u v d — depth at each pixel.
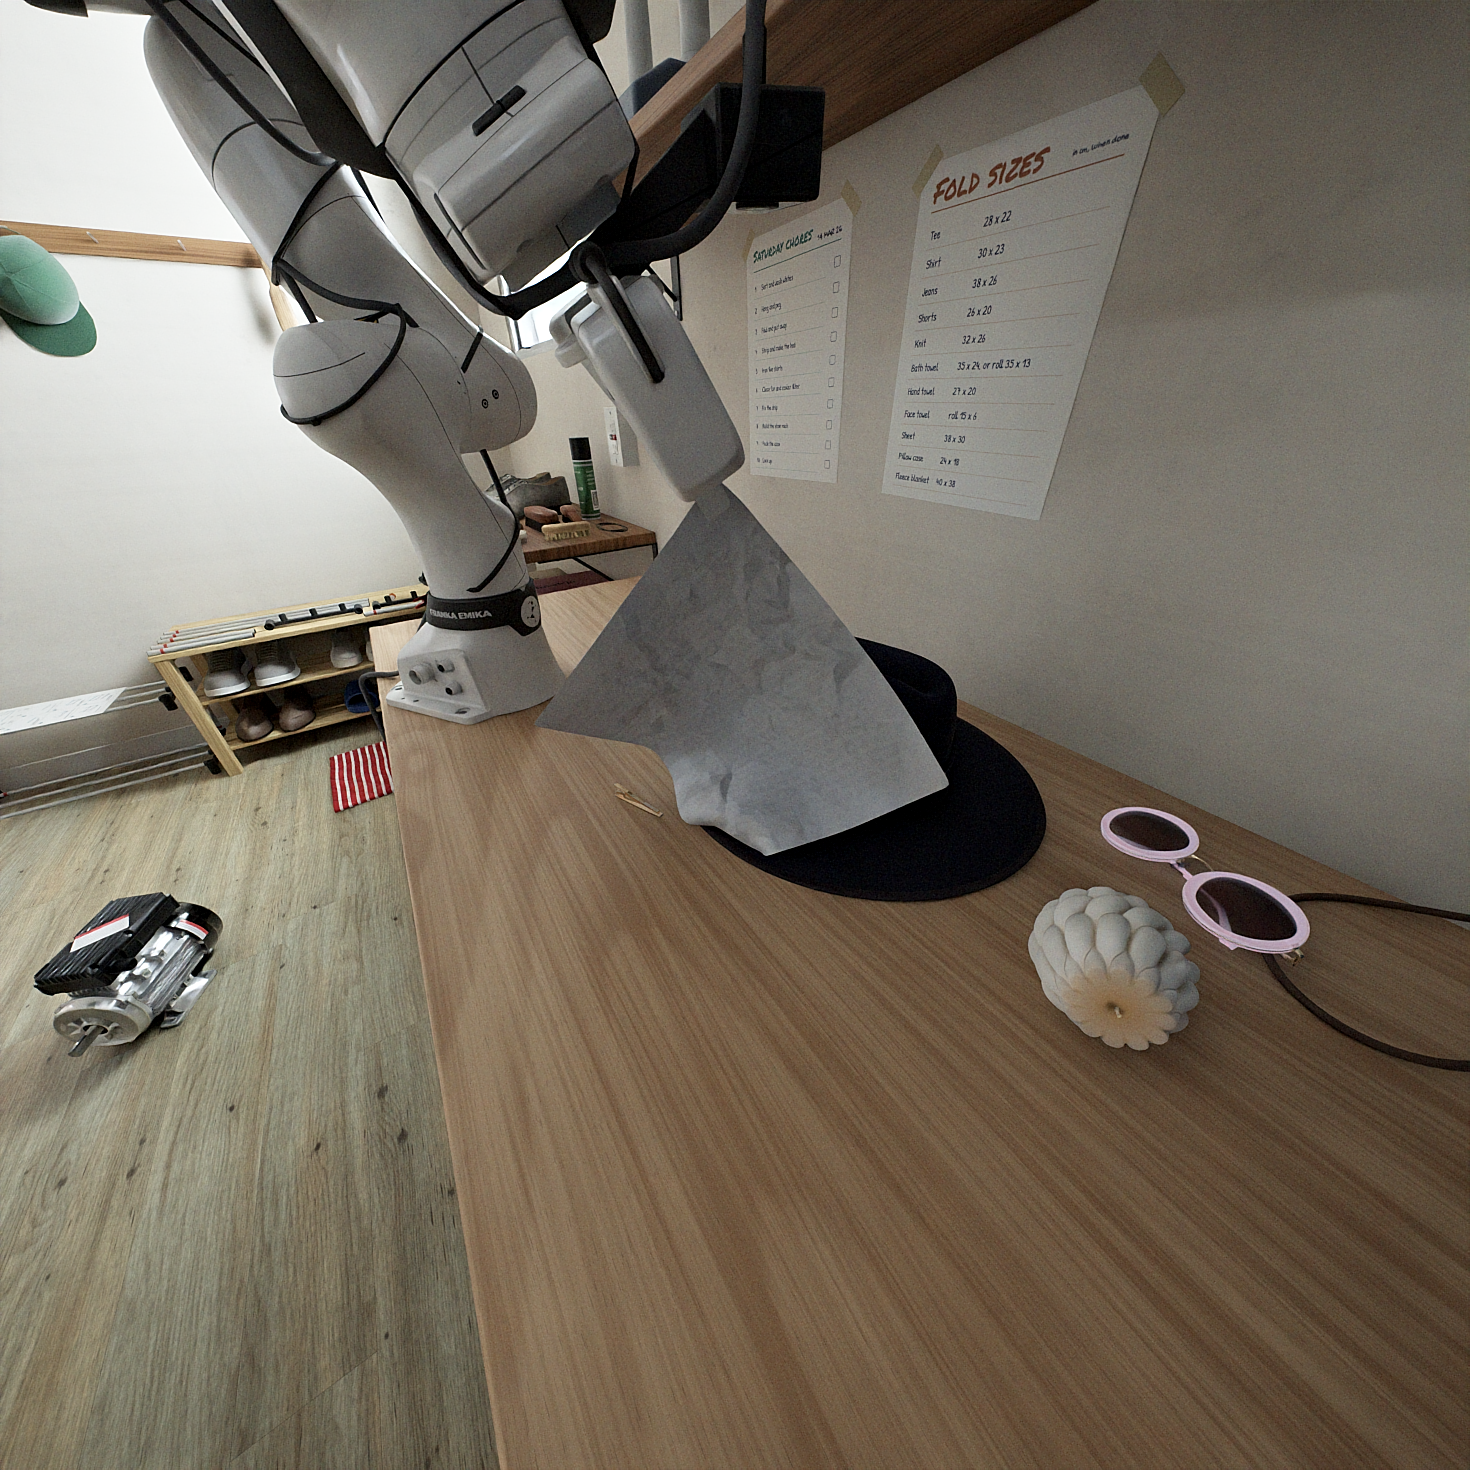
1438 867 0.370
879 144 0.537
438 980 0.339
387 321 0.504
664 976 0.337
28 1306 0.727
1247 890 0.355
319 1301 0.724
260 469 1.764
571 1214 0.239
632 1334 0.207
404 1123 0.902
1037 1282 0.216
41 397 1.464
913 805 0.442
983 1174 0.247
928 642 0.680
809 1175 0.248
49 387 1.465
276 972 1.155
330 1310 0.716
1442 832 0.364
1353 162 0.311
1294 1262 0.219
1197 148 0.360
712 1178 0.248
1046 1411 0.189
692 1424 0.189
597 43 0.864
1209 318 0.380
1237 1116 0.264
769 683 0.425
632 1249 0.228
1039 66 0.415
